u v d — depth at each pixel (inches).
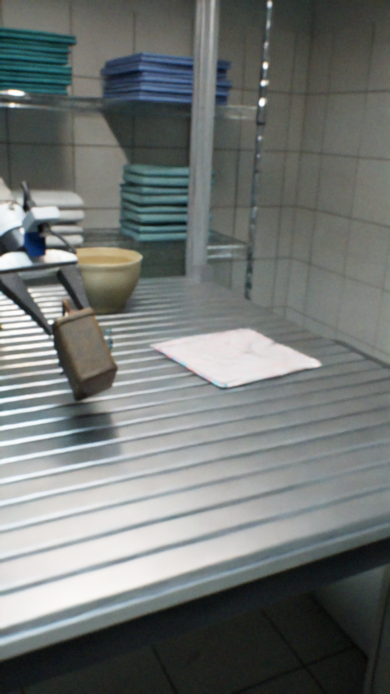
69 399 33.05
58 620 19.01
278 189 91.31
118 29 74.62
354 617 63.57
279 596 23.50
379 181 77.03
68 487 25.09
